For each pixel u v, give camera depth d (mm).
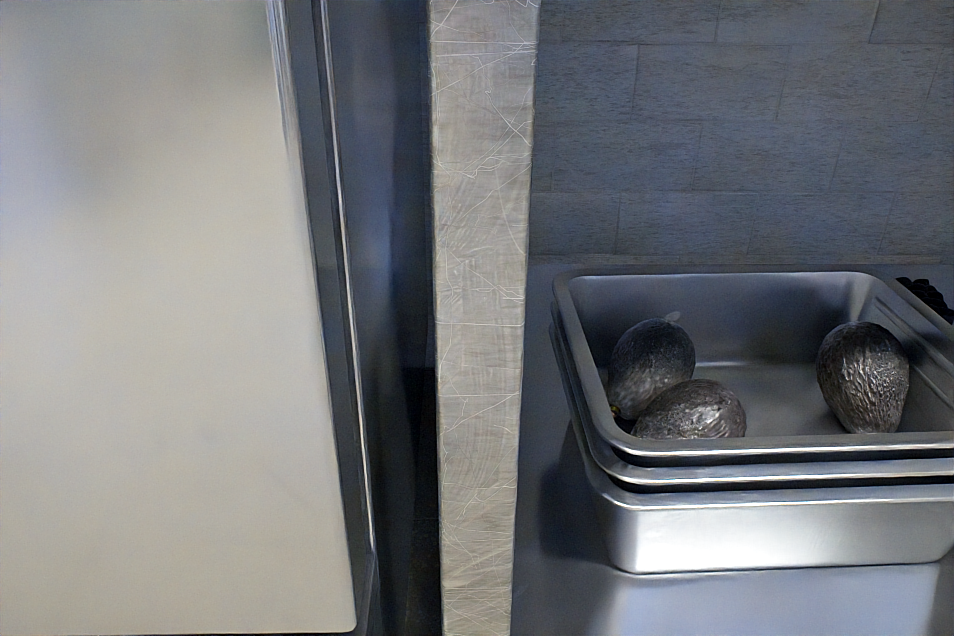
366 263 395
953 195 1057
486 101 263
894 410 599
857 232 1084
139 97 238
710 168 1028
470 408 333
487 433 341
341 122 314
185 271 270
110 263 268
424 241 1005
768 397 677
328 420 310
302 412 305
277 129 244
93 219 259
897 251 1101
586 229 1071
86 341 285
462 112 265
